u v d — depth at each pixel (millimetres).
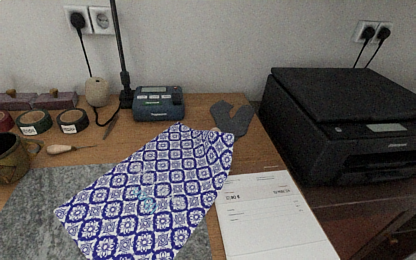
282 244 379
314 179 520
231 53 756
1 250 344
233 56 764
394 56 877
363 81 647
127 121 631
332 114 485
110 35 658
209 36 709
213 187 461
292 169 588
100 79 663
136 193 442
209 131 511
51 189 436
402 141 484
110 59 701
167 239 375
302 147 532
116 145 550
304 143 524
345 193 538
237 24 700
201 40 712
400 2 744
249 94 874
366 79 661
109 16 600
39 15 599
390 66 904
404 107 537
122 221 394
